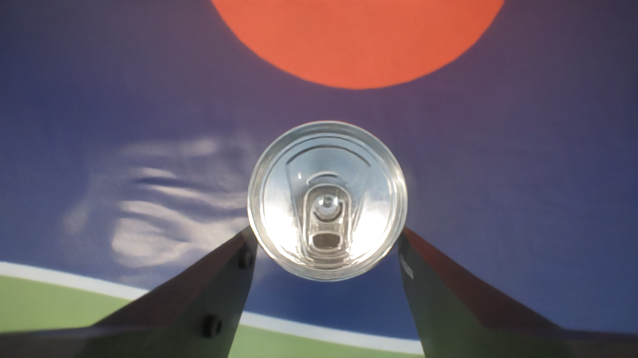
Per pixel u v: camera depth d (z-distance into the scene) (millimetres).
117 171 222
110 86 226
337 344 216
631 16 235
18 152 222
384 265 220
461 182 224
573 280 221
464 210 223
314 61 229
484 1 234
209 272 91
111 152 223
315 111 227
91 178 221
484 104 229
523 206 224
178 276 89
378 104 228
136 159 223
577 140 228
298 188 117
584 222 223
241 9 231
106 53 228
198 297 81
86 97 225
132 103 225
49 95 225
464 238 222
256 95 227
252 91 227
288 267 109
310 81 228
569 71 231
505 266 221
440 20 233
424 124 227
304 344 215
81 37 228
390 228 118
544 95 230
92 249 218
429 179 224
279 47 230
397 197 118
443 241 221
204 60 228
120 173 222
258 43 230
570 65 231
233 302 103
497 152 226
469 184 224
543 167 226
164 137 224
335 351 215
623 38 233
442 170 225
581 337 53
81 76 226
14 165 221
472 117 228
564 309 219
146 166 222
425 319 100
